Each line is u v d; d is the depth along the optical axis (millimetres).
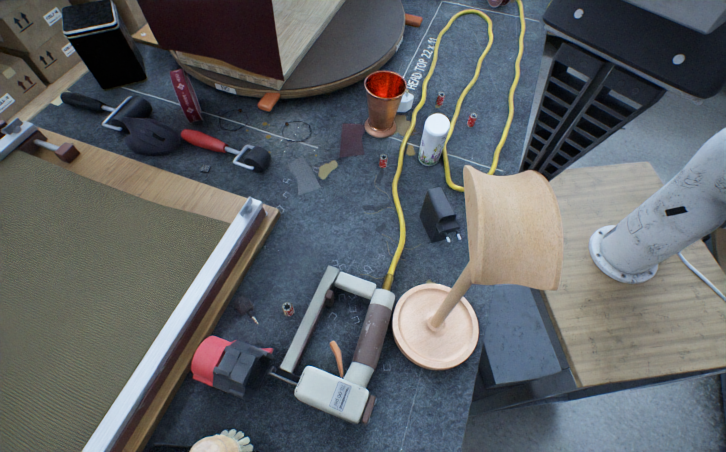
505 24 990
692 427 1284
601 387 1036
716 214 538
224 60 748
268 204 682
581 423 1283
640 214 621
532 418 1288
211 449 401
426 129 670
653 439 1263
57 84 1869
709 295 687
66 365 497
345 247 640
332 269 586
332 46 851
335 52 840
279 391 522
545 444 1249
